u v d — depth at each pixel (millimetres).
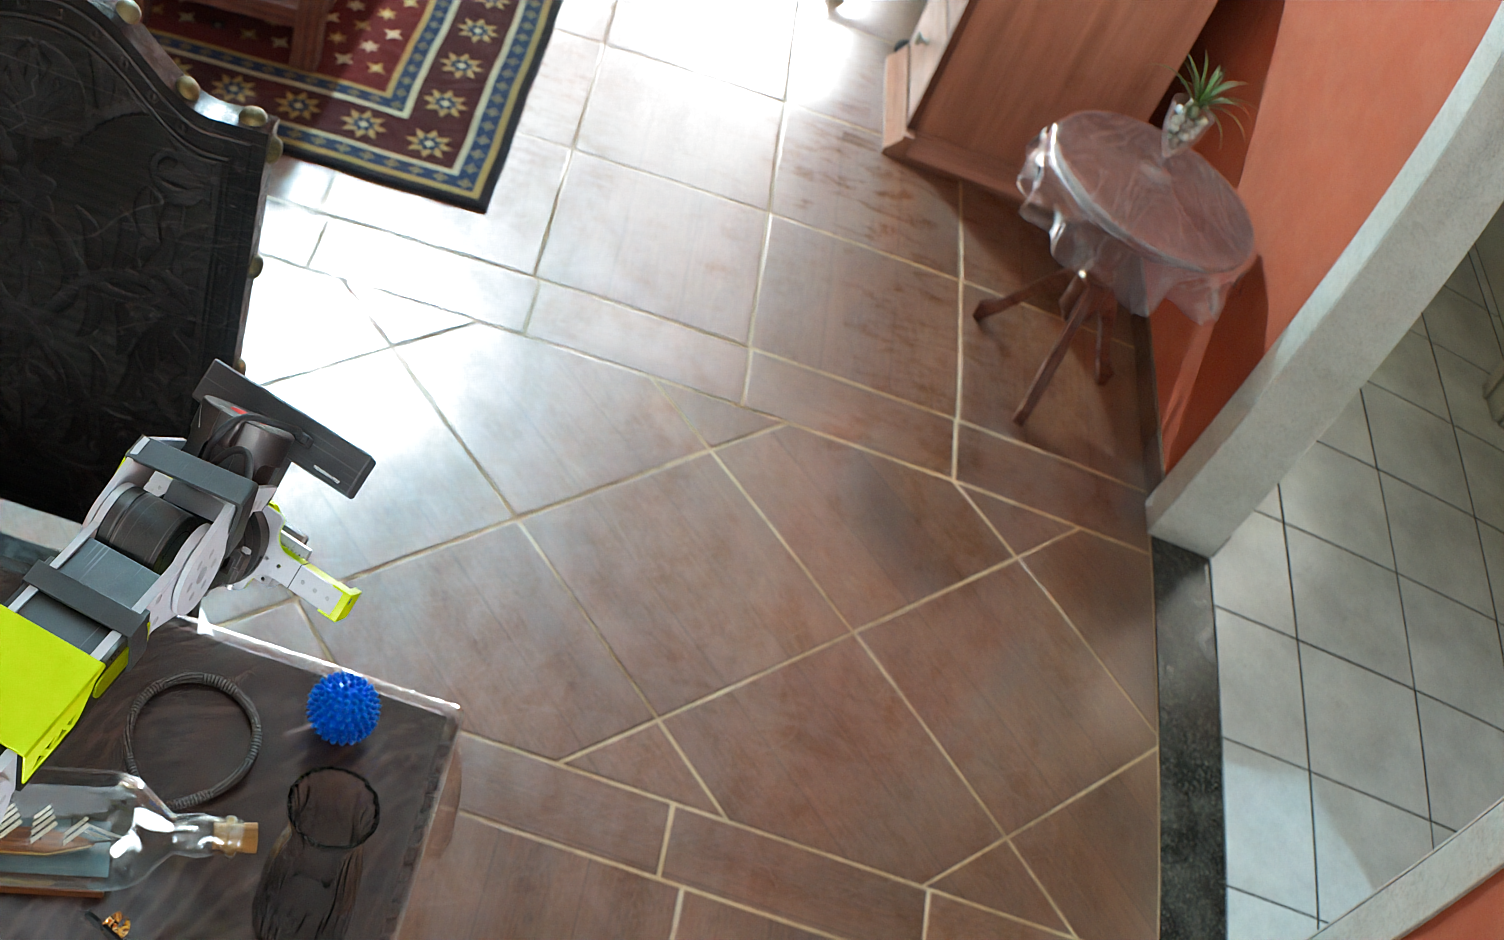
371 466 961
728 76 3206
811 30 3354
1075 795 2266
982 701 2347
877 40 3368
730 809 2204
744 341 2741
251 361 2604
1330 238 2117
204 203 1311
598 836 2164
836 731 2292
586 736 2252
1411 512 2709
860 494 2562
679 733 2268
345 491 950
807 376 2708
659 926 2094
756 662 2350
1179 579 2532
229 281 1368
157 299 1408
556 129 3034
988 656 2397
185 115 1251
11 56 1254
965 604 2451
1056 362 2615
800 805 2216
